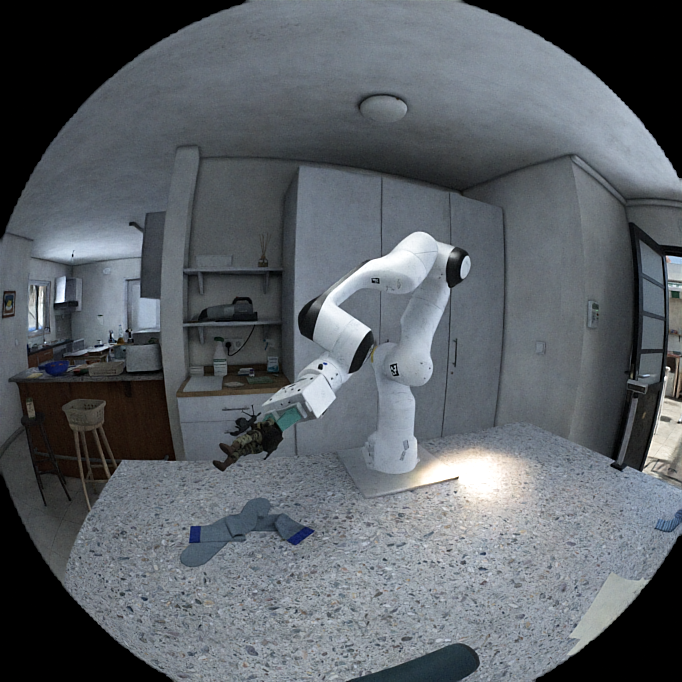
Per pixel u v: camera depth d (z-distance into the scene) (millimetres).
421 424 2209
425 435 2237
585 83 607
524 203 1998
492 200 2316
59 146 780
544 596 395
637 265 1361
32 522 882
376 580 519
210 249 2045
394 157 2085
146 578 416
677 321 4118
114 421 1922
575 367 1737
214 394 1703
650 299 1476
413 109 1396
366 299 1932
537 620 336
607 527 537
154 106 1034
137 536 538
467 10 412
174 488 783
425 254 767
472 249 2156
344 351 691
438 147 1851
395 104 1293
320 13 579
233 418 1774
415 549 611
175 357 1875
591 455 958
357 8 546
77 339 4883
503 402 2389
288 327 2003
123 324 5560
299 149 1953
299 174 1671
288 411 571
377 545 630
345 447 2029
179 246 1777
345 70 1050
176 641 279
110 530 520
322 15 596
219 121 1420
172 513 665
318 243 1779
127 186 2037
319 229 1768
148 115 1103
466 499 800
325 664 307
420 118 1490
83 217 2393
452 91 1155
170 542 554
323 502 801
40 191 1195
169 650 245
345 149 1975
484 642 323
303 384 629
